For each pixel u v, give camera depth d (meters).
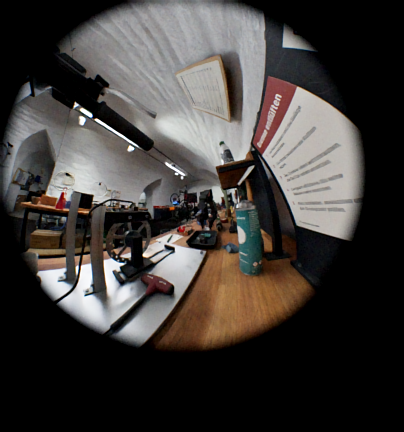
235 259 0.172
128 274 0.106
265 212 0.211
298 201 0.090
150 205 5.284
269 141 0.140
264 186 0.207
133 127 0.130
